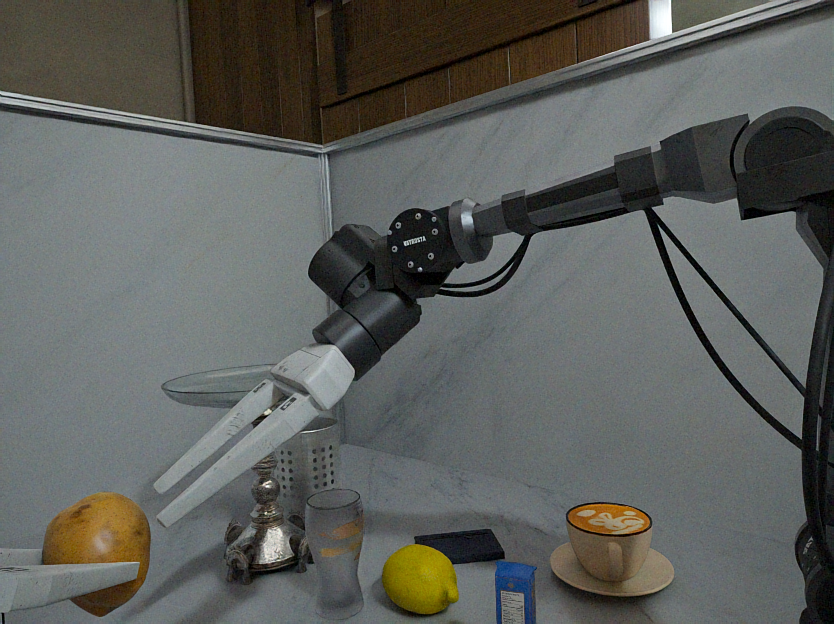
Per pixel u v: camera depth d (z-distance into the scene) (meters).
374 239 0.552
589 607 0.685
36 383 0.993
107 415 1.074
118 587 0.428
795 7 0.754
